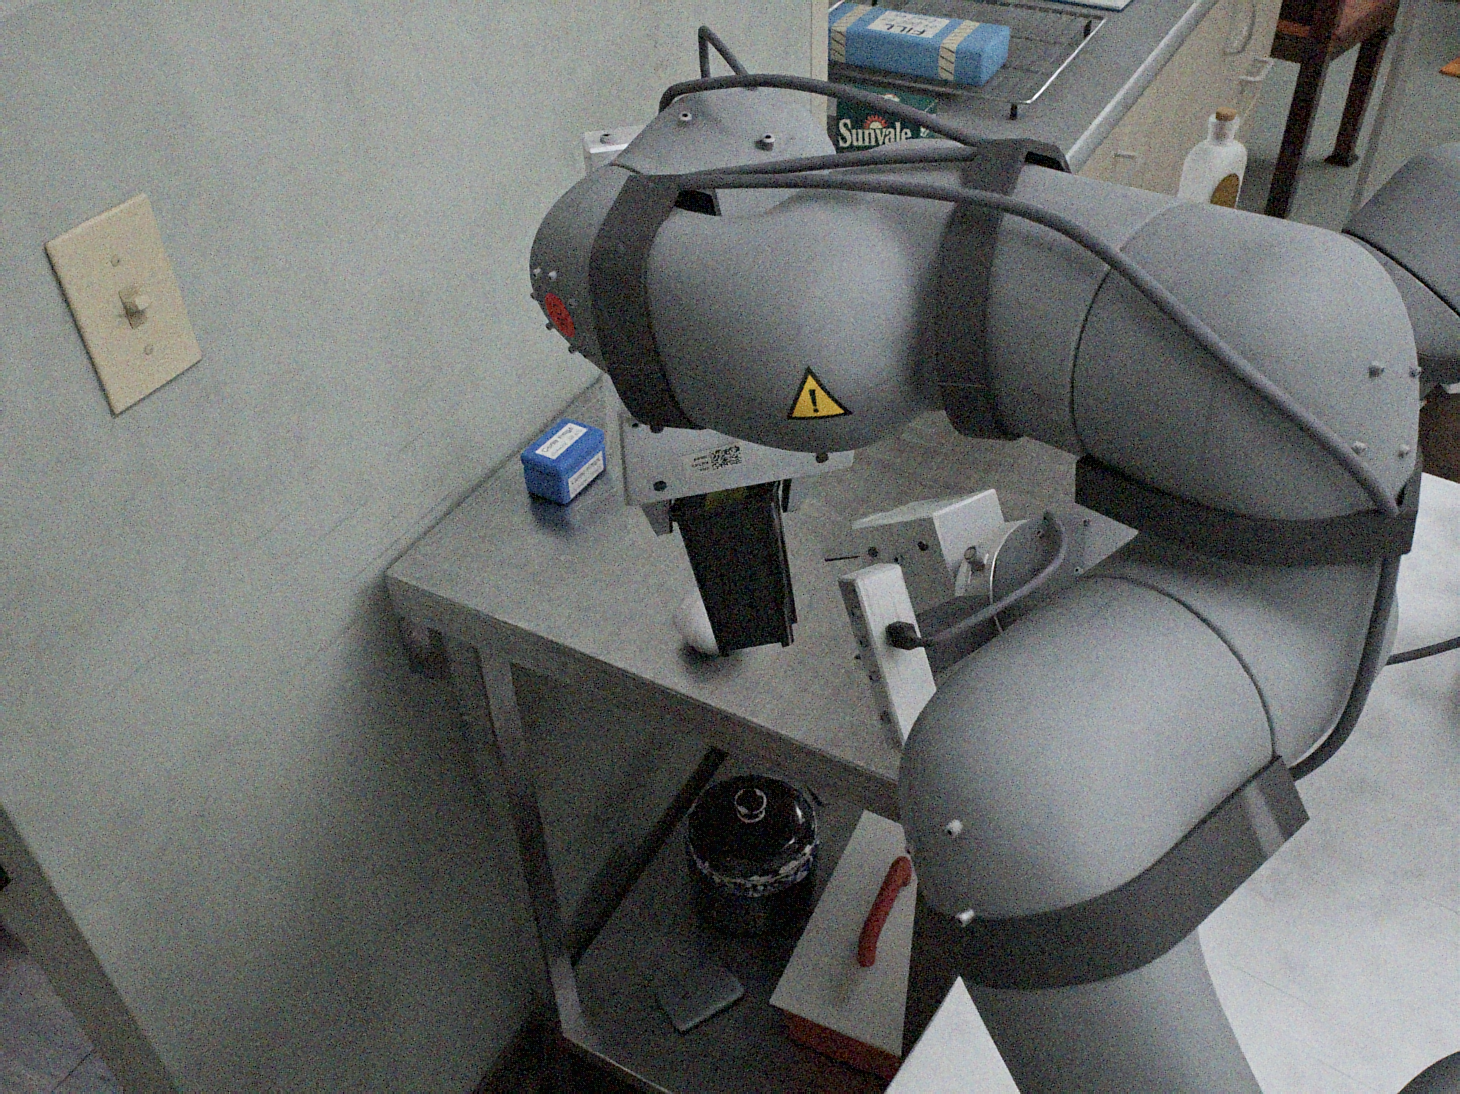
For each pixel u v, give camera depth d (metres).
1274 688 0.356
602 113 1.152
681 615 0.941
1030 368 0.373
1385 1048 0.710
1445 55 3.941
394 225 0.966
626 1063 1.419
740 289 0.401
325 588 1.020
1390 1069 0.701
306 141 0.869
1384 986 0.737
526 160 1.078
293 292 0.899
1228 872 0.337
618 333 0.437
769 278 0.397
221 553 0.913
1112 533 0.629
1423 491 1.062
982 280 0.377
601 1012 1.465
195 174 0.800
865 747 0.884
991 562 0.680
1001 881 0.332
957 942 0.350
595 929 1.661
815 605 0.990
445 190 1.003
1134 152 1.820
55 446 0.772
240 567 0.933
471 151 1.015
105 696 0.861
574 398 1.252
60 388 0.763
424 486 1.090
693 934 1.536
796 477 0.659
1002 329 0.377
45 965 1.024
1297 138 3.083
